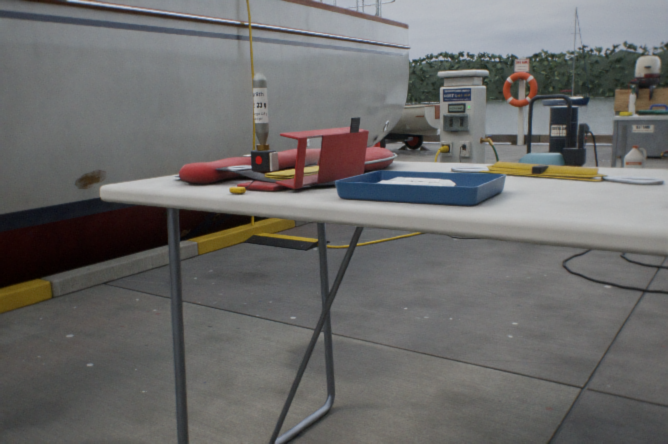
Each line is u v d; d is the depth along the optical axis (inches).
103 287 127.22
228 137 159.13
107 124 126.11
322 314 57.33
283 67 175.10
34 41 110.27
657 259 134.44
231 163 52.36
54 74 114.28
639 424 68.15
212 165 50.22
